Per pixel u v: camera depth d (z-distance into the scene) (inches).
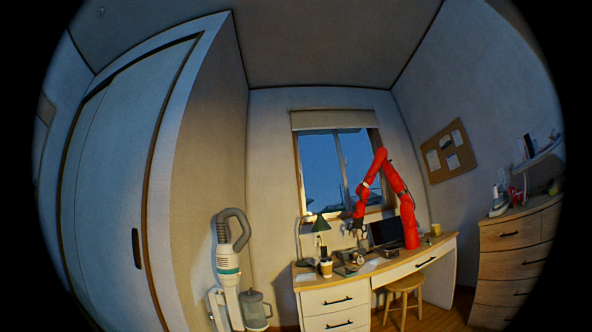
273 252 45.16
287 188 52.54
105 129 17.20
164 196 14.32
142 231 12.12
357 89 70.18
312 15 37.98
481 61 20.13
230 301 15.06
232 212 19.83
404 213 34.81
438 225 32.99
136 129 17.56
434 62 39.84
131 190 14.38
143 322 7.06
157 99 19.66
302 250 45.92
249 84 63.98
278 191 52.02
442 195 45.08
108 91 21.17
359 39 46.54
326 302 22.64
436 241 28.94
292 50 50.81
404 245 34.97
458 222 35.81
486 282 10.65
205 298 15.26
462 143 35.13
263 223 48.17
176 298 10.24
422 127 54.48
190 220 17.96
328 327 20.03
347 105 66.05
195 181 20.98
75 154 15.37
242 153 51.85
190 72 21.10
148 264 10.89
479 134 28.06
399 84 64.02
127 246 11.57
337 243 47.13
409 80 56.59
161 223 13.22
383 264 27.63
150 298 9.55
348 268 30.70
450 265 26.87
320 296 23.68
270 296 39.66
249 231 19.31
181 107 18.50
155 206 13.77
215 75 28.73
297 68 59.21
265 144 57.46
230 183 37.31
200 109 23.28
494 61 15.29
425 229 49.04
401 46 47.05
